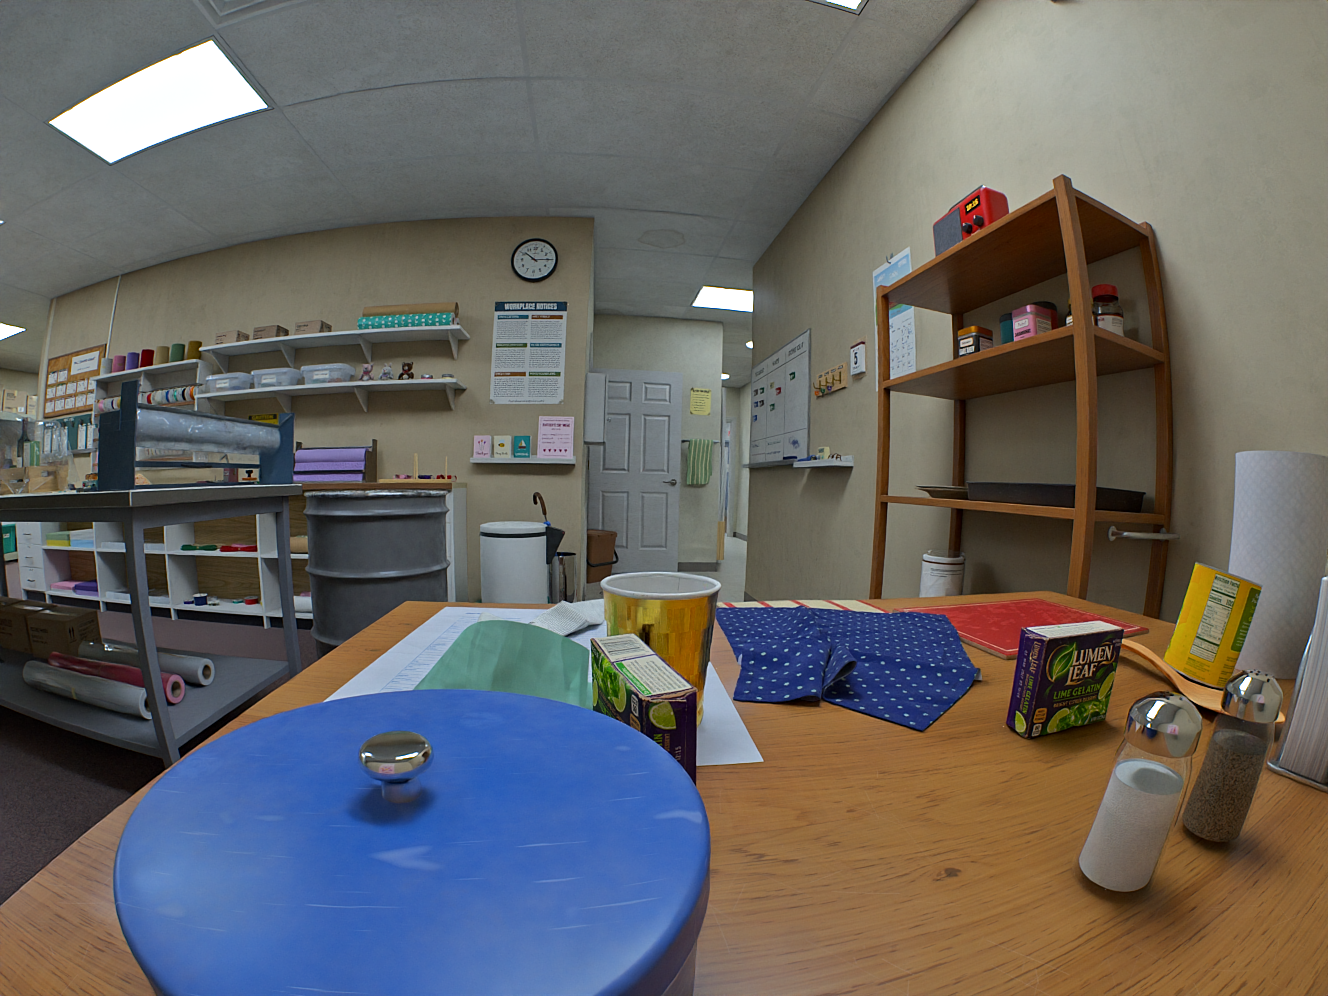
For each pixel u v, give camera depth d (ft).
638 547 17.225
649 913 0.300
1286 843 0.395
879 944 0.482
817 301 8.687
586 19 4.416
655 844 0.377
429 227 9.405
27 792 2.170
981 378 3.937
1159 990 0.287
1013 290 4.006
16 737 2.753
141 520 2.943
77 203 4.506
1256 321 1.816
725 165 7.912
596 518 16.866
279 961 0.193
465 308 9.754
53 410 7.714
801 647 1.497
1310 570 0.929
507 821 0.386
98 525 7.754
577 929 0.279
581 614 1.795
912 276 4.142
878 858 0.647
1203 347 2.262
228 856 0.263
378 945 0.232
